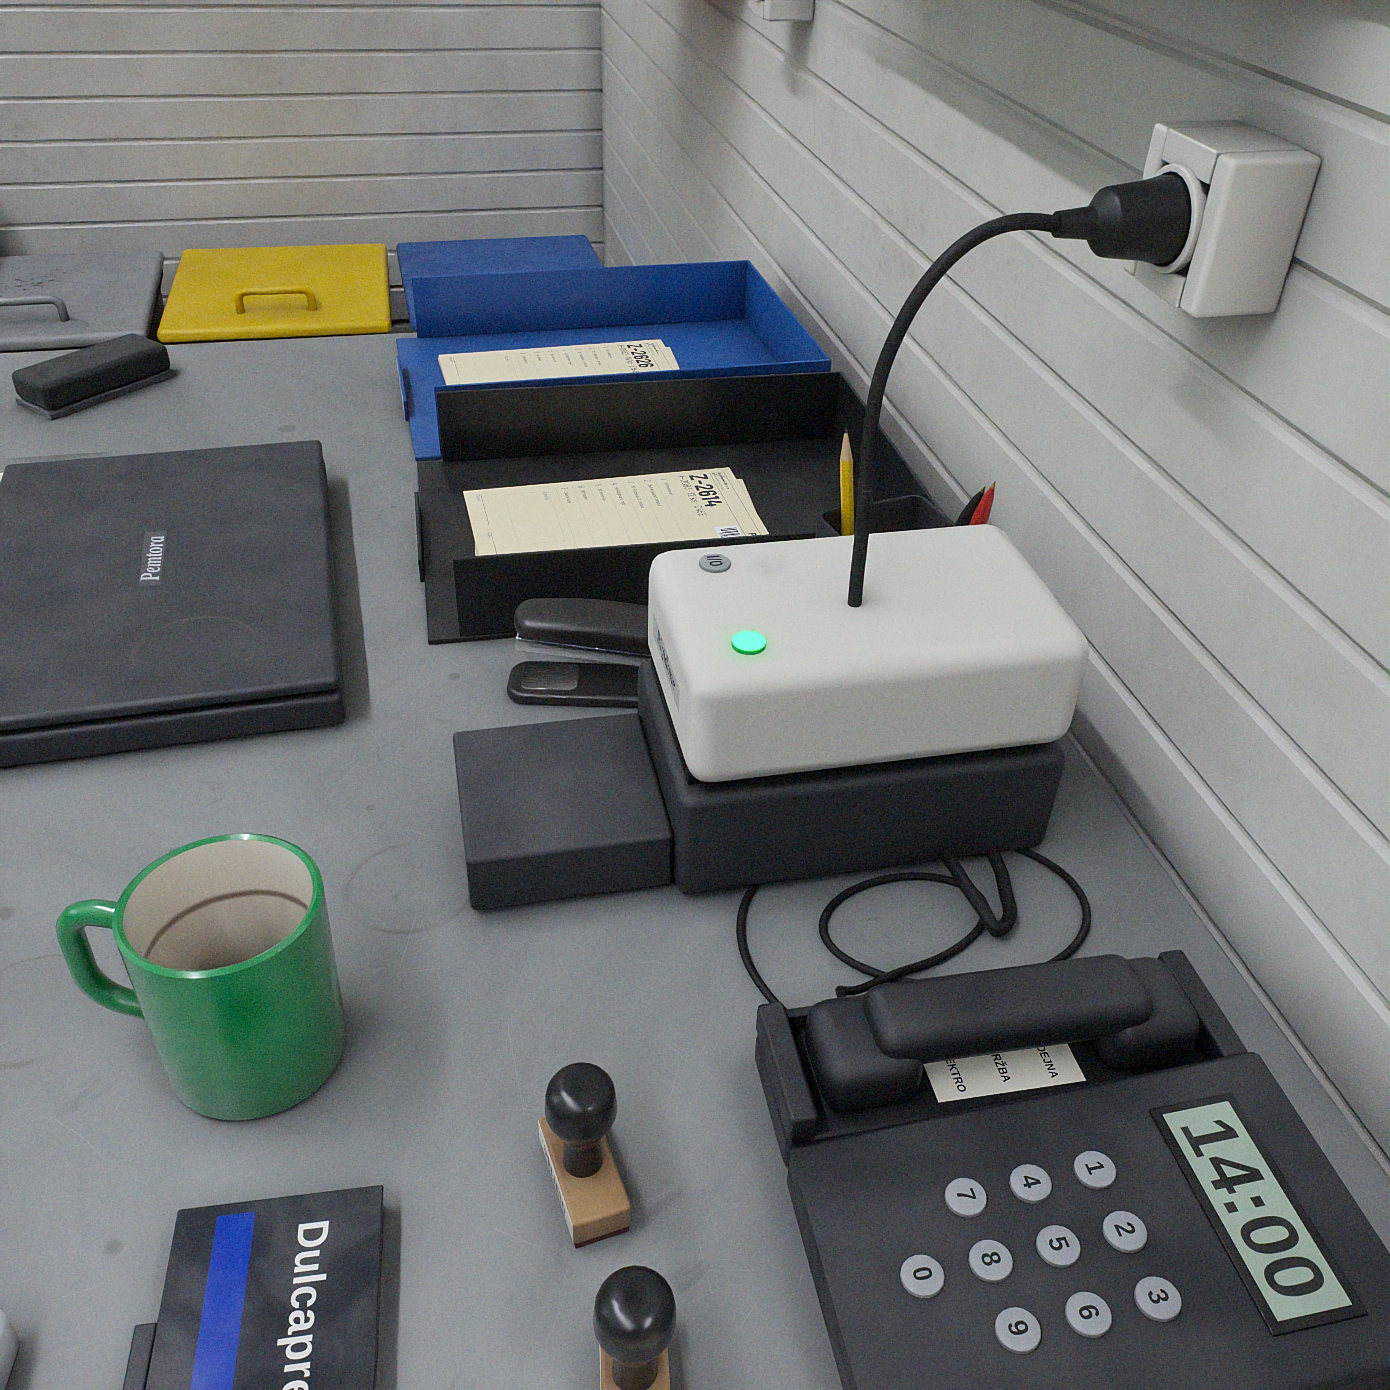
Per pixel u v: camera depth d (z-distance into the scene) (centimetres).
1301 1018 61.2
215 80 203.9
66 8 194.3
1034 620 62.1
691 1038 59.0
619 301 126.3
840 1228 49.3
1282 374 57.5
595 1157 50.9
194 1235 49.1
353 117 211.3
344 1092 56.1
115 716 71.9
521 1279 49.6
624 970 62.1
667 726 65.9
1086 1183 50.0
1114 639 74.0
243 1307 47.0
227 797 71.1
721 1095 56.6
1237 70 58.6
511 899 64.3
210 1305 47.0
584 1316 48.6
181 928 55.9
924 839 66.6
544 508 97.1
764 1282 49.8
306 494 91.5
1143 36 65.4
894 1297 47.0
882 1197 50.2
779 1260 50.6
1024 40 76.6
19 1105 55.1
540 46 211.3
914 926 65.0
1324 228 53.9
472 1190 52.6
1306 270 55.6
